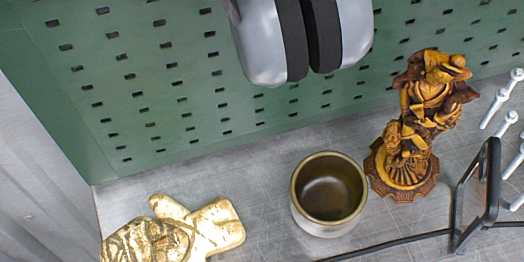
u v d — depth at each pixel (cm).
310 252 90.3
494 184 74.8
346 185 91.3
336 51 54.2
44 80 66.4
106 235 91.5
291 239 90.8
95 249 130.8
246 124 87.6
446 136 94.9
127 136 81.6
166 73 71.3
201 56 70.2
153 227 87.1
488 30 82.5
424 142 76.3
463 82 71.2
